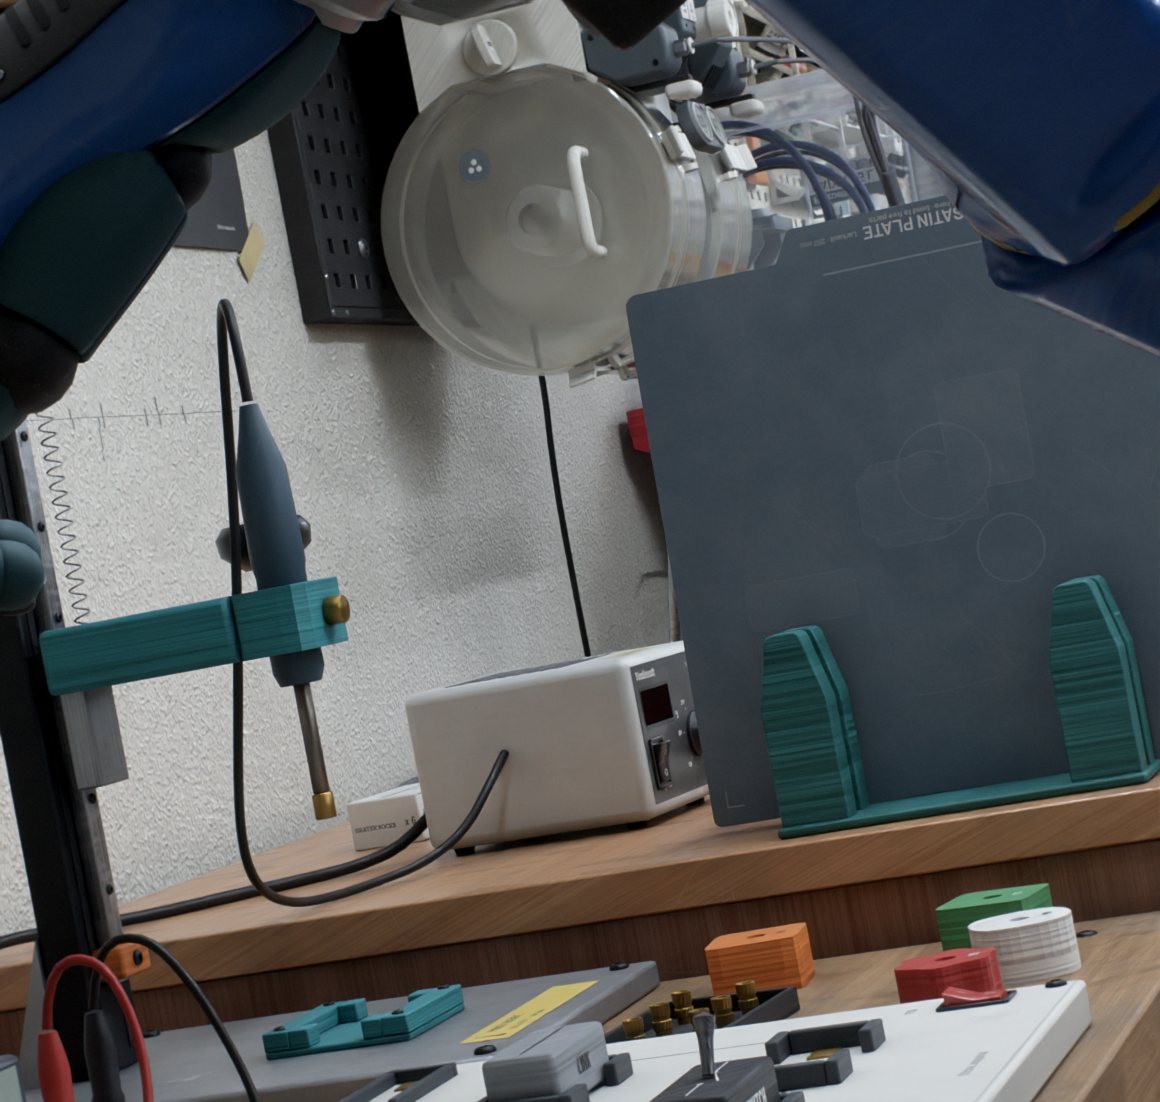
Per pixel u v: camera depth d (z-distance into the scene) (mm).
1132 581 1428
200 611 1317
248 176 2184
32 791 1350
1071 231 709
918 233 1460
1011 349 1446
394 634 2286
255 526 1321
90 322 591
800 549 1478
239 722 1406
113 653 1330
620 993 1339
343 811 2141
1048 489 1440
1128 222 711
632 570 2855
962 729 1453
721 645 1490
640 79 2252
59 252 585
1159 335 749
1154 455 1425
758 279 1485
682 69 2377
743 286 1487
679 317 1497
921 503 1459
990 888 1381
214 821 1950
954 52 667
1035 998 1079
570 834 1660
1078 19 677
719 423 1491
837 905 1403
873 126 2464
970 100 676
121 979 1360
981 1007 1082
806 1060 1043
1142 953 1234
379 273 2327
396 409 2371
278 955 1484
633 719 1608
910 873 1388
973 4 662
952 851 1381
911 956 1341
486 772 1640
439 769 1651
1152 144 701
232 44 590
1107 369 1432
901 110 672
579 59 2253
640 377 1503
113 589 1878
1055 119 689
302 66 602
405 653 2299
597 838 1608
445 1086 1130
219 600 1315
